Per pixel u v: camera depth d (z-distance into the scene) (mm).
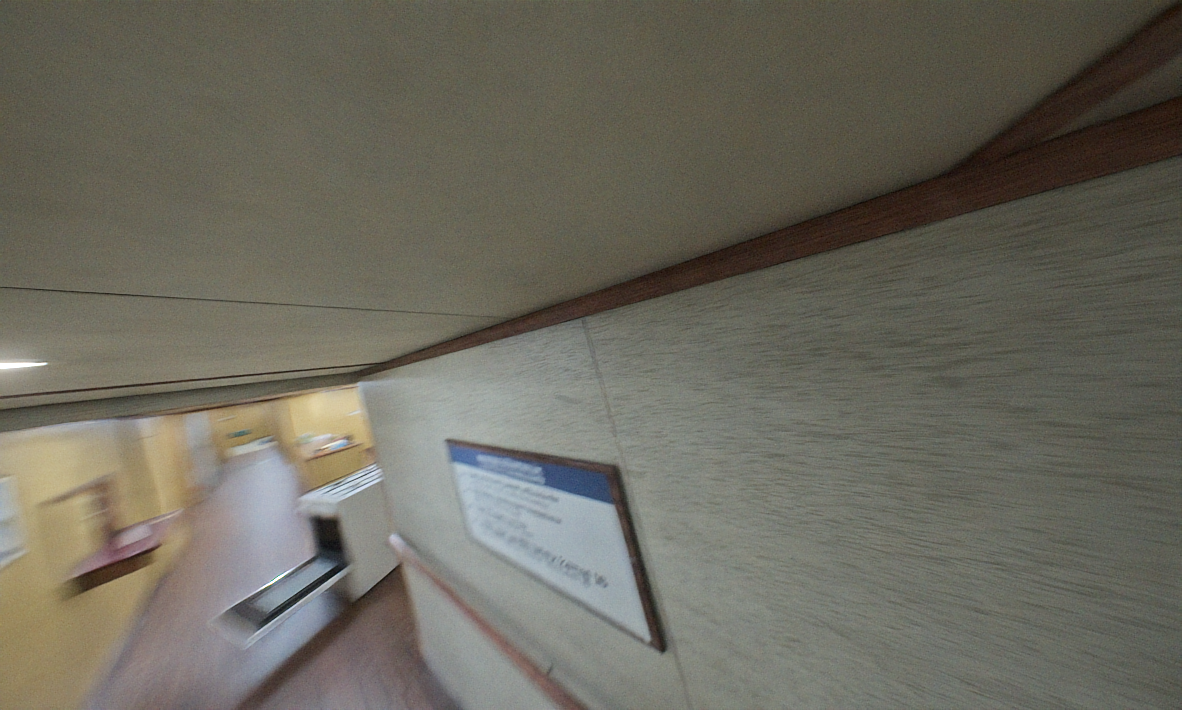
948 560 215
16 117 71
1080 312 167
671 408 338
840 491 250
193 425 4484
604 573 436
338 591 1702
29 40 58
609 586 433
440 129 94
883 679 250
